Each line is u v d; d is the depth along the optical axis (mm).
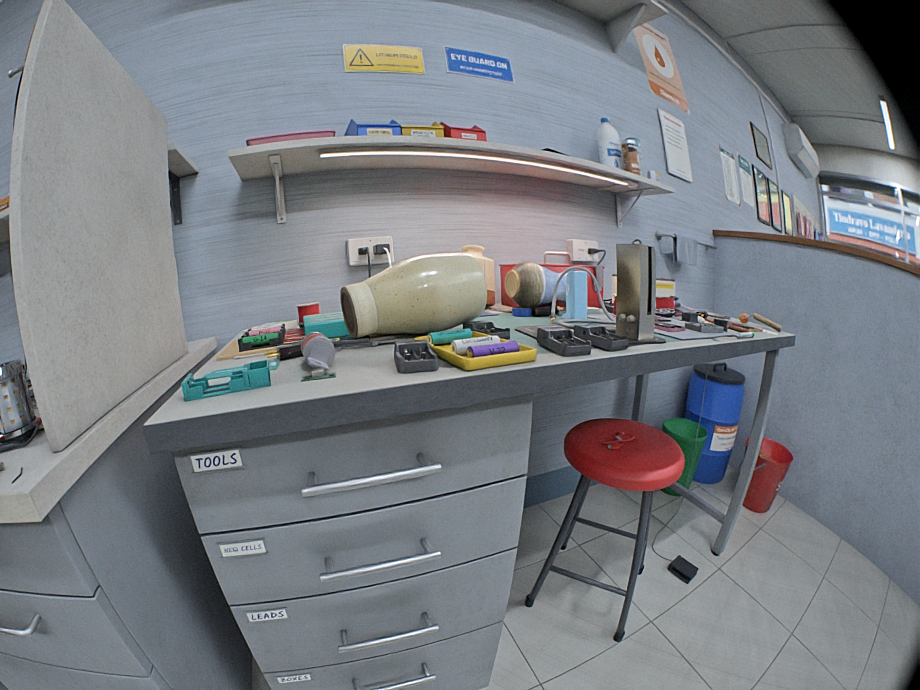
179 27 626
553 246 1075
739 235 1035
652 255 440
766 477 900
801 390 850
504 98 888
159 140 541
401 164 877
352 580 472
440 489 452
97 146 322
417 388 373
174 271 670
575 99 914
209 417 339
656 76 900
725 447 1156
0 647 268
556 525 1250
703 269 1242
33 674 291
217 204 857
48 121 206
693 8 699
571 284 673
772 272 910
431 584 504
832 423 675
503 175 974
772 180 1196
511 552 518
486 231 1021
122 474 393
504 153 768
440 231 998
